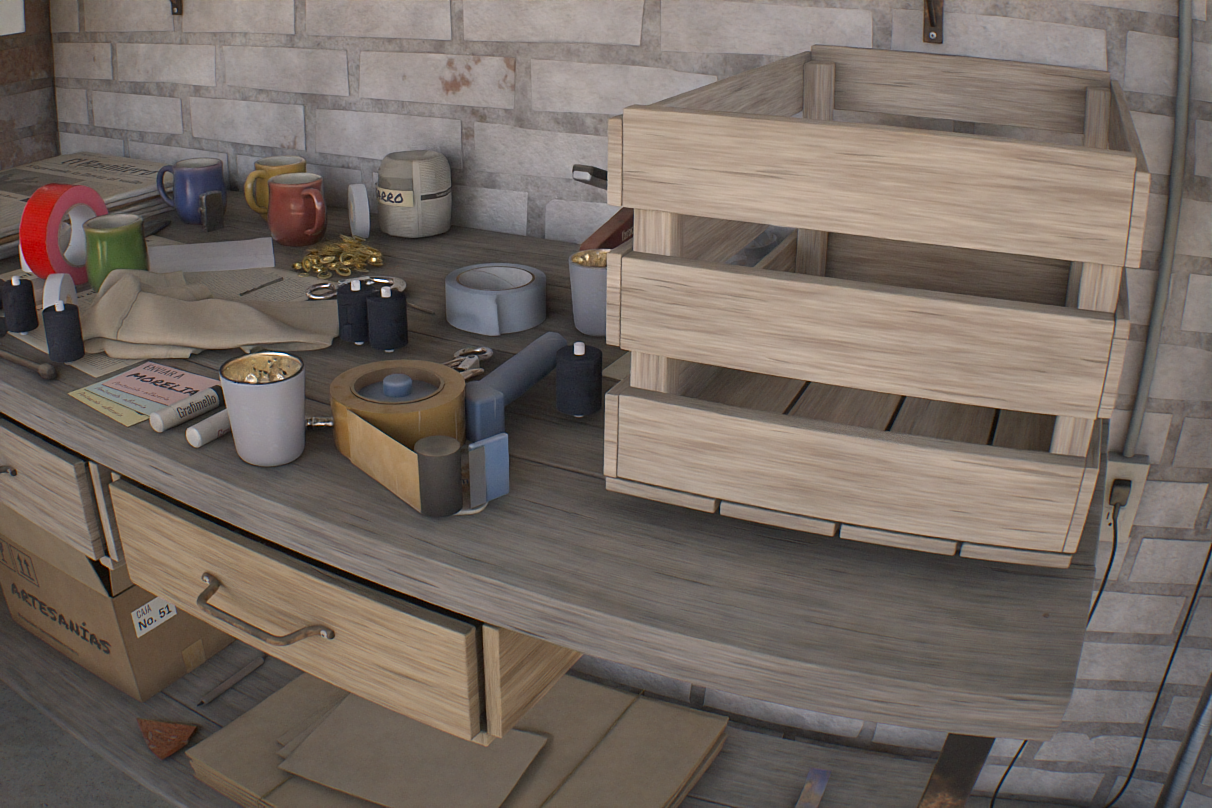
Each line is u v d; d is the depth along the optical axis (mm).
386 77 1585
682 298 700
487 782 1212
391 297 1066
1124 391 1108
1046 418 798
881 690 542
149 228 1538
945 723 522
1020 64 988
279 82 1700
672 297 704
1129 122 695
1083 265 576
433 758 1261
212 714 1418
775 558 688
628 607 641
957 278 1067
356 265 1348
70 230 1426
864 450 655
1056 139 1109
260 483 805
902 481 645
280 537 781
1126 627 1129
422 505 757
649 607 640
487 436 869
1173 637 1088
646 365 745
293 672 1547
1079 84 958
